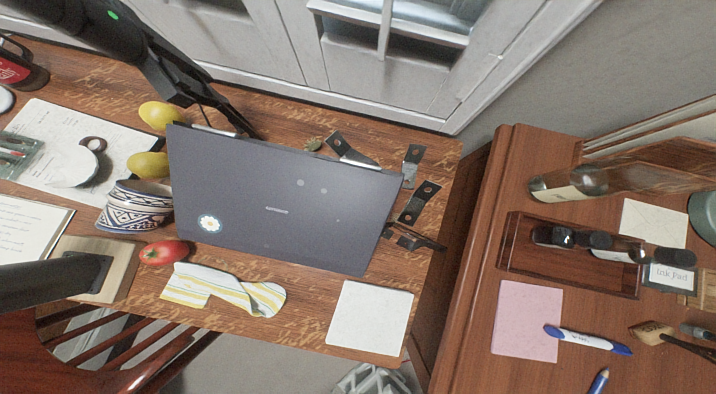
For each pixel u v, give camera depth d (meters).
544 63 0.197
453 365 0.213
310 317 0.279
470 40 0.168
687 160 0.189
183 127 0.196
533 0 0.133
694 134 0.174
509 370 0.208
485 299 0.218
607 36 0.164
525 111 0.267
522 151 0.248
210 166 0.209
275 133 0.318
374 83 0.246
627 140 0.202
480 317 0.215
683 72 0.178
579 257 0.224
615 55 0.176
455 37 0.164
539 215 0.215
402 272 0.295
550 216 0.237
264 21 0.194
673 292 0.216
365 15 0.163
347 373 0.905
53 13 0.117
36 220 0.273
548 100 0.241
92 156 0.275
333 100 0.296
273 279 0.285
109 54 0.152
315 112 0.328
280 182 0.210
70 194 0.274
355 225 0.225
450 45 0.171
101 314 0.793
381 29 0.157
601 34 0.163
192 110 0.317
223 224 0.239
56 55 0.319
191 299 0.272
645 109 0.223
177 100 0.182
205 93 0.213
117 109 0.311
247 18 0.202
